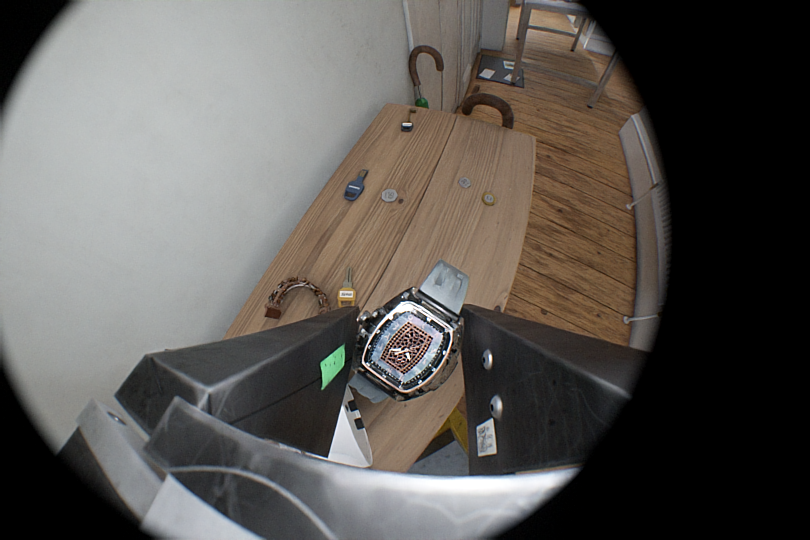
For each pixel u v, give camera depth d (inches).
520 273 31.99
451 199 11.73
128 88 5.15
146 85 5.61
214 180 10.02
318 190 17.22
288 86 10.83
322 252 13.24
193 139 8.25
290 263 13.68
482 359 1.99
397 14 14.86
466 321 2.99
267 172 12.55
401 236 11.93
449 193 11.94
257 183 12.30
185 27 5.45
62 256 5.10
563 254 29.21
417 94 24.52
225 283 13.17
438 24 23.96
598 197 28.79
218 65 7.39
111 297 7.27
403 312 3.45
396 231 12.17
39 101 2.98
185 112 7.39
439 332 3.17
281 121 11.67
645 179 20.47
